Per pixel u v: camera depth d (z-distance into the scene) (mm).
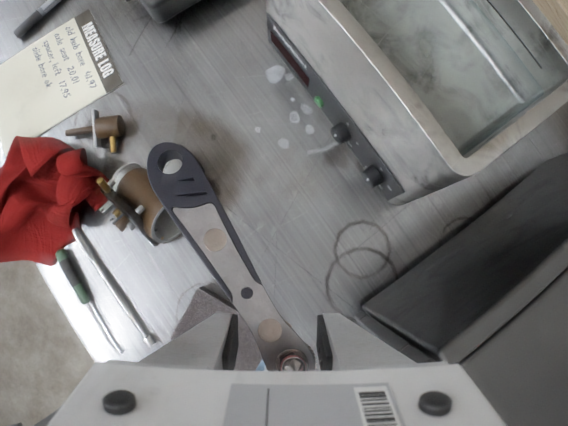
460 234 453
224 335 131
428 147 300
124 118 496
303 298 476
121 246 481
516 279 239
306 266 479
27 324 1348
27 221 477
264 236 483
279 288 477
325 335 137
